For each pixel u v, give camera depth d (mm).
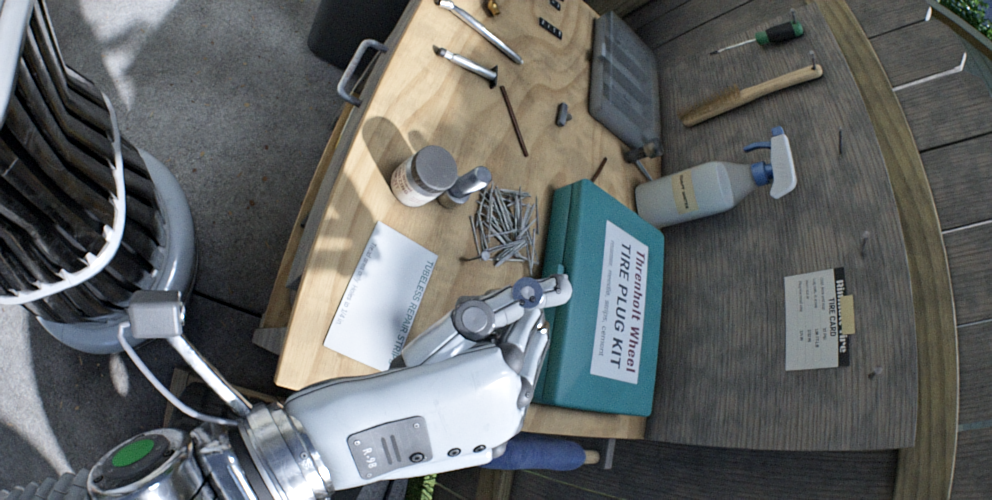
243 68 1013
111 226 349
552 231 498
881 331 342
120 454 117
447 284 406
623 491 675
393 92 403
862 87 495
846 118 447
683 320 591
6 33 92
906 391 290
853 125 435
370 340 344
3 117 109
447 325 212
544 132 538
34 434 468
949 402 274
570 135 573
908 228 394
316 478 158
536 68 556
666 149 738
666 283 641
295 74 1122
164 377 767
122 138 433
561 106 564
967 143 335
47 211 224
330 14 979
